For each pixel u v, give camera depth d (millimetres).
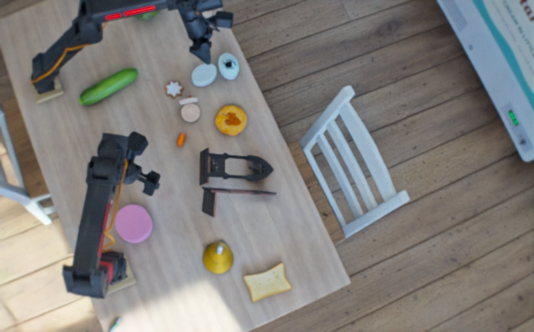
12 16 1833
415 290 2496
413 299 2477
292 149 2115
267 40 2713
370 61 2734
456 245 2553
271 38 2717
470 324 2471
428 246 2541
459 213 2591
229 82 1840
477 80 2765
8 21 1827
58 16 1846
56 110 1768
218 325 1657
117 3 1428
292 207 1761
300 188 1777
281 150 1801
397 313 2456
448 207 2593
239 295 1683
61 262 2383
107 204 1281
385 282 2485
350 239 2518
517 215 2614
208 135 1792
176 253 1697
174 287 1672
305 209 1763
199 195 1745
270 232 1736
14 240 2385
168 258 1691
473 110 2723
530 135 2493
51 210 2274
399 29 2792
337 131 1871
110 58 1826
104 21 1458
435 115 2698
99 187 1285
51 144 1741
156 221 1714
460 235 2566
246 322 1666
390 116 2675
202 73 1804
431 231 2559
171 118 1795
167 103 1806
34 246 2387
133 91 1805
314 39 2735
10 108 2058
